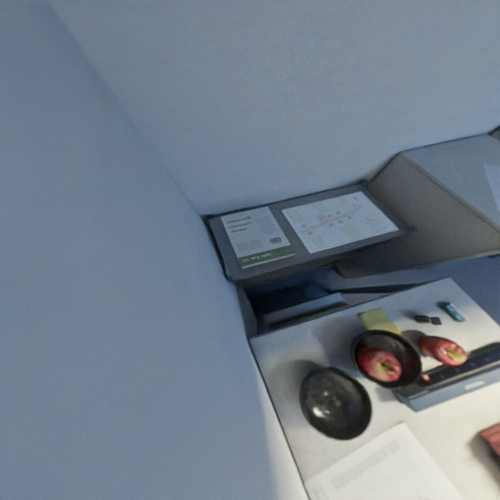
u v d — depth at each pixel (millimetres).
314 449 379
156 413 95
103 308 92
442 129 607
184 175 486
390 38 313
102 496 60
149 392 97
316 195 759
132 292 119
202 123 365
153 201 240
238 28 251
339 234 667
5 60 101
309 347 466
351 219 698
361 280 1422
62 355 66
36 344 60
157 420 94
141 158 274
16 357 55
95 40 227
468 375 394
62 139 119
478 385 378
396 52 337
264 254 580
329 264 1368
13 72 103
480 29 339
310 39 284
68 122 133
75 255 90
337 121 453
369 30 294
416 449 376
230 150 448
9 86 96
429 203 633
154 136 363
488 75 446
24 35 128
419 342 447
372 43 313
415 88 424
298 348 465
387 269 954
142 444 81
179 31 239
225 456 140
